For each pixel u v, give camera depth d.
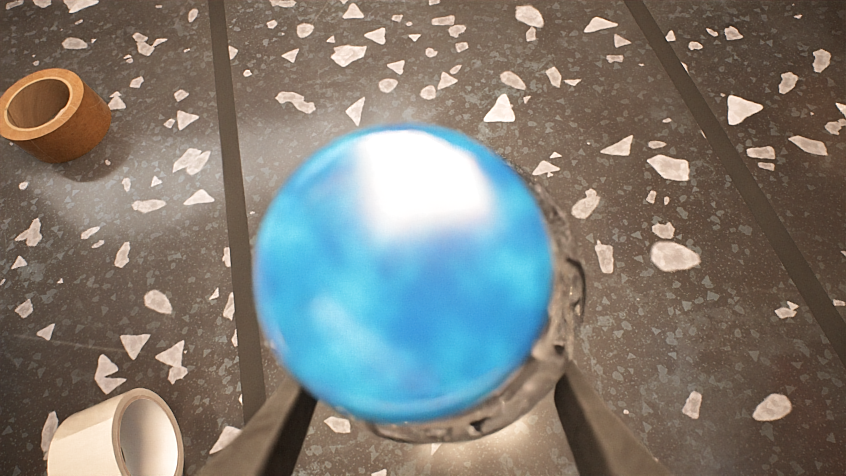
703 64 0.565
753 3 0.599
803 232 0.469
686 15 0.599
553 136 0.539
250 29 0.649
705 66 0.563
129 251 0.518
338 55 0.616
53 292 0.504
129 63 0.639
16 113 0.567
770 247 0.465
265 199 0.533
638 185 0.505
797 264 0.456
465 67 0.591
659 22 0.598
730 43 0.575
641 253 0.473
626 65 0.573
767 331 0.433
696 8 0.603
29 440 0.442
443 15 0.632
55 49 0.661
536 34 0.605
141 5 0.686
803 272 0.452
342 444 0.420
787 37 0.572
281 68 0.614
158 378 0.457
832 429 0.396
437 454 0.411
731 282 0.454
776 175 0.497
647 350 0.434
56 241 0.530
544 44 0.597
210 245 0.514
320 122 0.572
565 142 0.534
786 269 0.455
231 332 0.471
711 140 0.520
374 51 0.614
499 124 0.551
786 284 0.449
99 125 0.579
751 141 0.516
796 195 0.486
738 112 0.533
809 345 0.425
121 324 0.483
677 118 0.536
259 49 0.631
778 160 0.504
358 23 0.638
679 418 0.408
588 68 0.576
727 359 0.425
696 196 0.494
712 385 0.417
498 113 0.558
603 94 0.558
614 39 0.592
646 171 0.511
